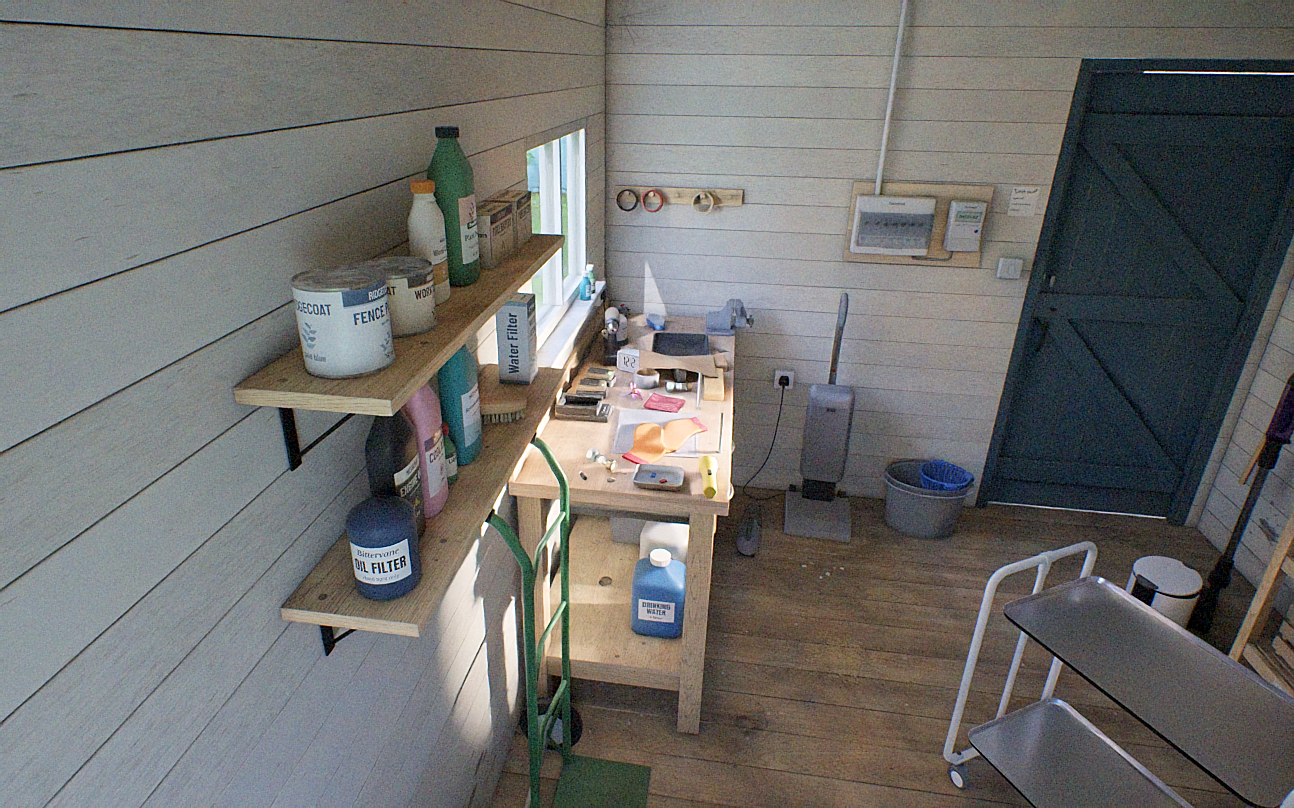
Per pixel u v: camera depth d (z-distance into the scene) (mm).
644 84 3122
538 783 1824
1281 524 2982
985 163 3032
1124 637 1863
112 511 725
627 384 2737
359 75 1126
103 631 725
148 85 728
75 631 690
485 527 1922
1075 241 3141
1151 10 2740
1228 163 2939
